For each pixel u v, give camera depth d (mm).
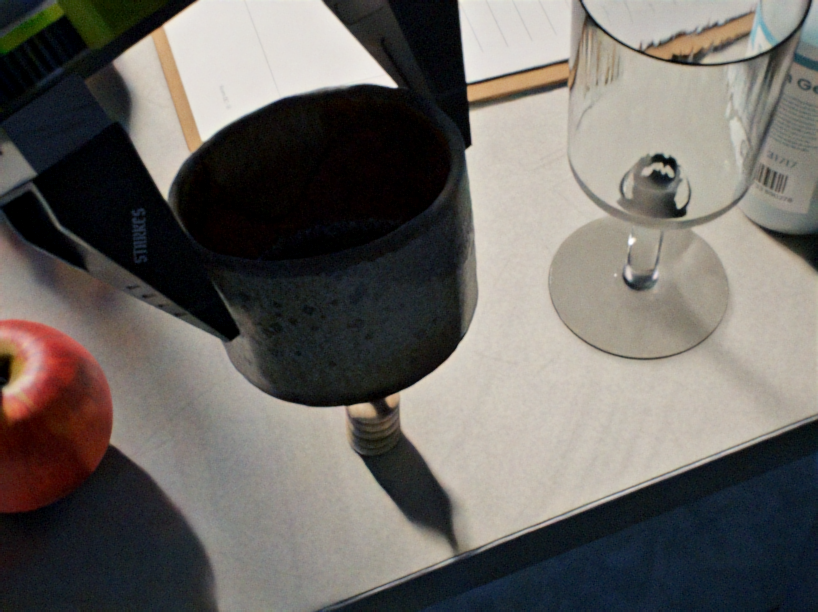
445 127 458
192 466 655
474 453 658
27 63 445
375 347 446
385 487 650
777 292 700
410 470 654
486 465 655
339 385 453
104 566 632
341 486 650
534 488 650
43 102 412
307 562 633
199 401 671
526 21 776
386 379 455
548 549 658
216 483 651
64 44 448
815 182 684
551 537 651
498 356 683
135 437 662
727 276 704
